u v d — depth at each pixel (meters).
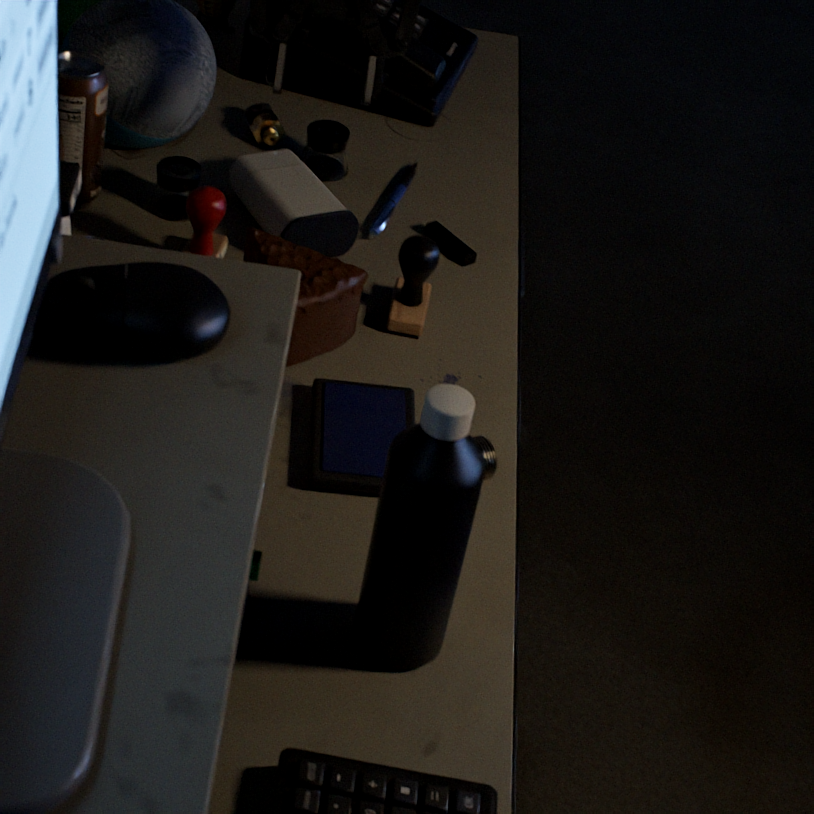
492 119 1.731
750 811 2.285
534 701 2.386
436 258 1.407
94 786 0.748
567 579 2.582
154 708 0.787
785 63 4.027
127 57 1.510
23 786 0.722
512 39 1.874
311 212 1.475
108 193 1.532
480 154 1.674
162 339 0.959
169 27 1.526
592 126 3.642
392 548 1.086
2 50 0.662
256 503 0.901
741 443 2.891
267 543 1.225
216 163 1.595
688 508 2.744
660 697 2.424
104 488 0.870
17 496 0.855
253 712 1.105
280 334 1.013
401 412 1.332
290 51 1.685
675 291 3.210
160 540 0.870
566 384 2.944
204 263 1.057
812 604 2.614
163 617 0.831
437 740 1.110
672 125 3.700
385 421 1.321
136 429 0.932
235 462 0.923
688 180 3.530
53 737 0.745
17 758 0.733
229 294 1.036
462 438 1.053
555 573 2.588
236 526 0.886
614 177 3.493
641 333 3.090
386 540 1.087
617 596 2.569
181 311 0.963
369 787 1.043
